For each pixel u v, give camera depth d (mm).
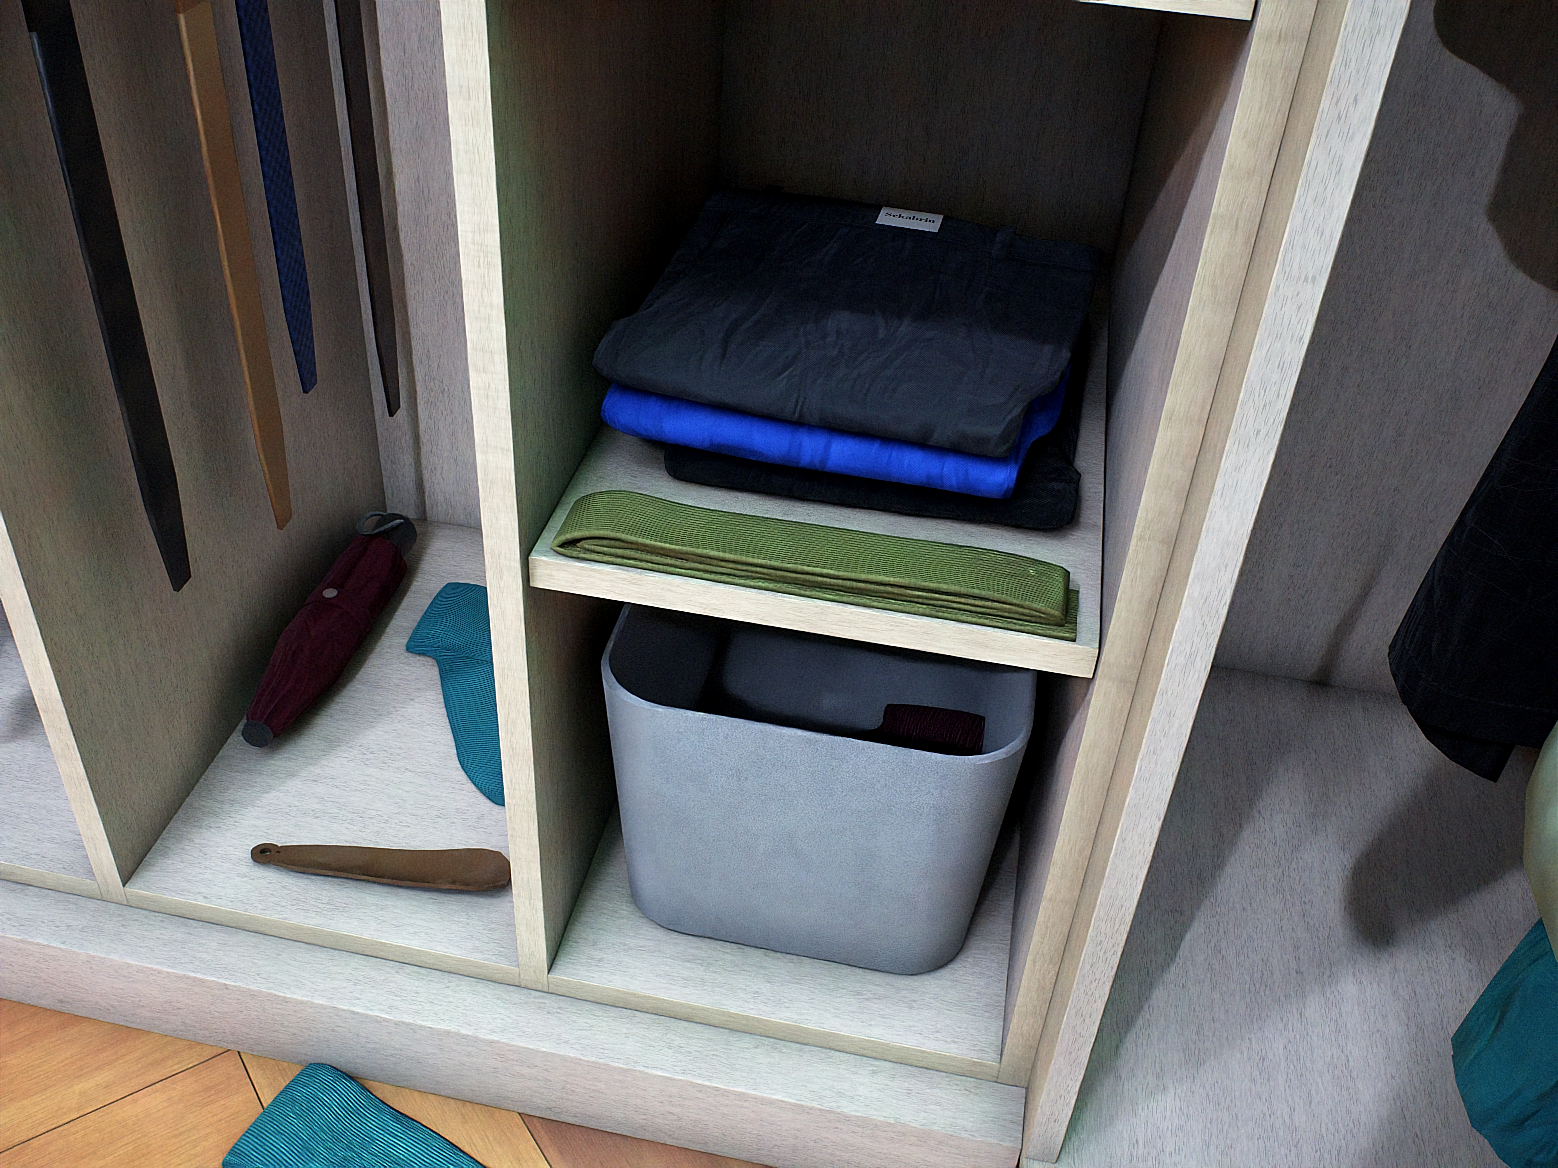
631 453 785
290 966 907
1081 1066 760
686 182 922
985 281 811
